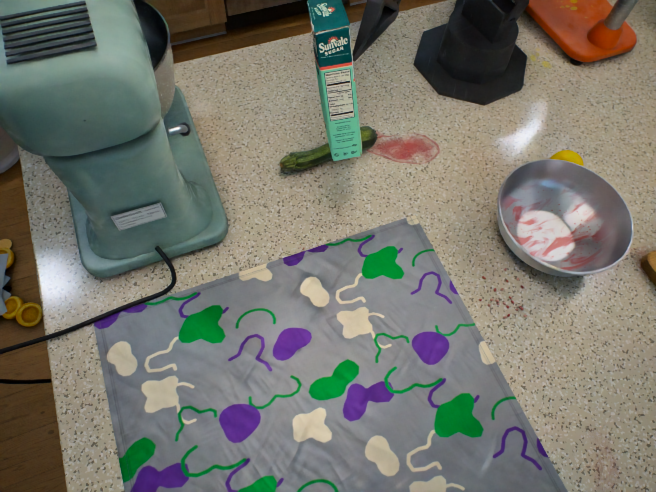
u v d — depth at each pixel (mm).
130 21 460
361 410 645
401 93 911
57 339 673
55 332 671
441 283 734
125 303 701
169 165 582
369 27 585
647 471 628
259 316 698
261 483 601
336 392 654
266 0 2149
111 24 439
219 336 683
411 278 736
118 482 596
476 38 867
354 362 674
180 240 707
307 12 2363
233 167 818
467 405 654
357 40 602
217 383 653
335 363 672
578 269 732
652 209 814
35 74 409
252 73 918
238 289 716
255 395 648
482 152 855
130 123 477
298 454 617
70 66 414
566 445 638
